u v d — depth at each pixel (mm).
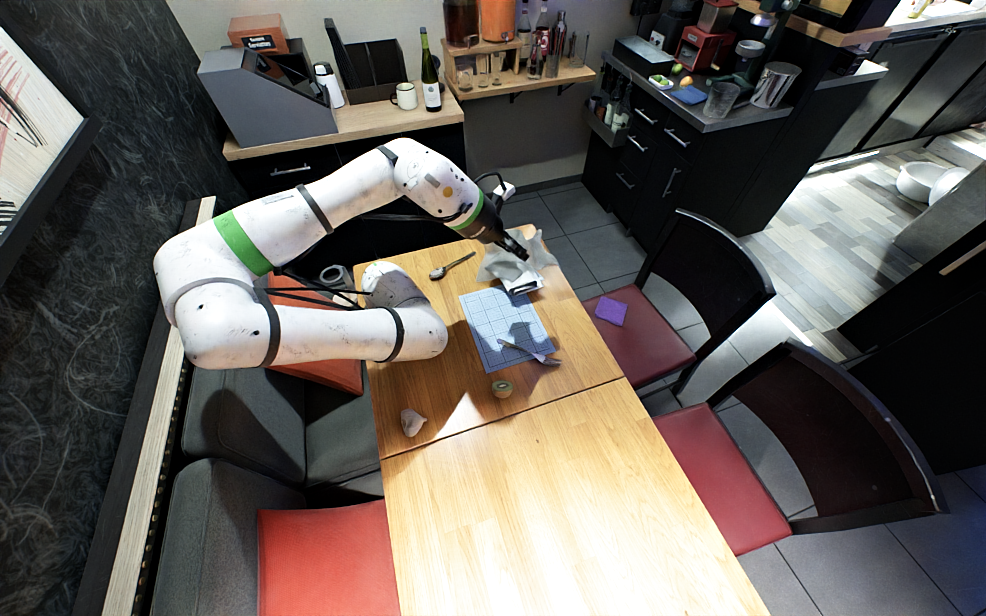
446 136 1790
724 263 1276
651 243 2209
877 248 2403
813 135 1900
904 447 821
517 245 818
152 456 700
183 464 770
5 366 572
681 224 1355
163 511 690
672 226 1369
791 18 1617
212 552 659
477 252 1331
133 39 1149
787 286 2205
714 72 1937
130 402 777
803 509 1486
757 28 1762
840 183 2841
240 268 625
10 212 609
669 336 1444
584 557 774
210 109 1565
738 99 1745
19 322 608
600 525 810
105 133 919
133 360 814
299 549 799
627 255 2367
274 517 818
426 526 809
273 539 787
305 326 616
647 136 2002
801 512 1479
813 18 1557
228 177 1557
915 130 2919
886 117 2679
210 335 509
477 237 776
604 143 2428
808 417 1026
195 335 506
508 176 2608
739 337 1986
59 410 633
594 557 774
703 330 2014
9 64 679
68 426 640
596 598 733
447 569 762
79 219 776
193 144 1340
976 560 1381
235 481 773
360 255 2177
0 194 602
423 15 1737
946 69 2474
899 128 2824
